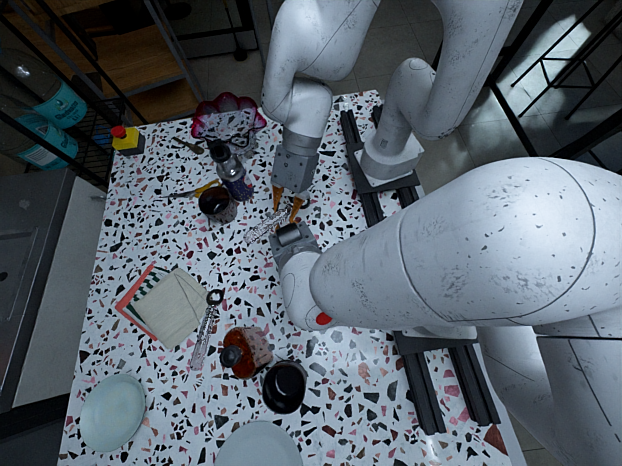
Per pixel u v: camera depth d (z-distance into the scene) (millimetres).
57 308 676
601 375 114
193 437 517
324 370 550
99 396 532
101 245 693
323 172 746
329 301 195
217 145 534
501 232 87
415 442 495
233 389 545
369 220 640
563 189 85
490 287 93
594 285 82
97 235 835
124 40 1427
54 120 955
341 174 740
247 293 622
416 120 424
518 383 240
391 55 1961
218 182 737
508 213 87
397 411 515
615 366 110
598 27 1957
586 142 809
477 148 1590
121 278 654
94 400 526
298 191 483
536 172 91
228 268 649
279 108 385
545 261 82
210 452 506
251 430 506
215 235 687
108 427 518
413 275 121
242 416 526
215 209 708
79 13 1869
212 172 767
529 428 187
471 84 321
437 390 525
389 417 512
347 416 516
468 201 99
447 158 1573
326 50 316
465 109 369
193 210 720
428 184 1510
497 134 1623
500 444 487
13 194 731
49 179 745
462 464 478
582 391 120
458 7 247
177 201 734
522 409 202
